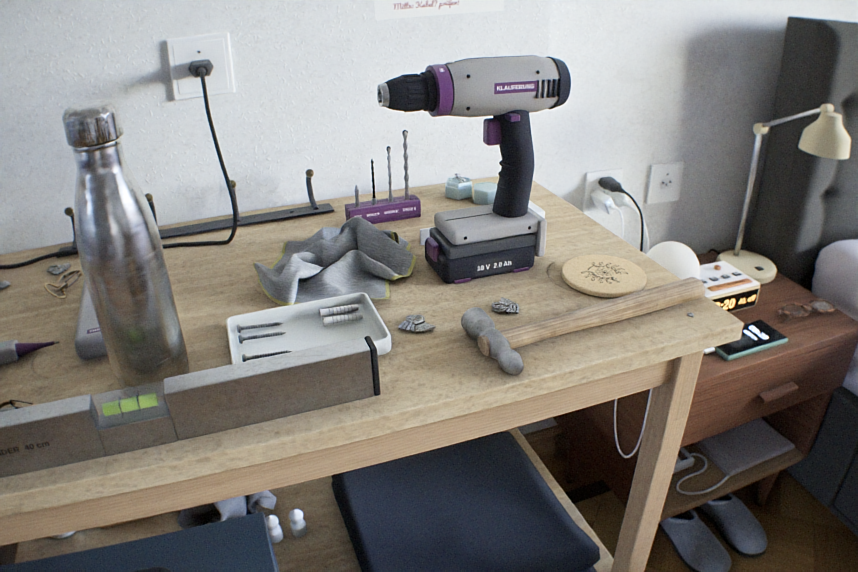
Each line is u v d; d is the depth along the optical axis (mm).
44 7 729
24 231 850
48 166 825
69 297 714
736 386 1031
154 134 865
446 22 945
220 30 833
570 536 935
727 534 1315
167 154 885
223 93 869
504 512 1008
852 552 1265
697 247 1457
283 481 563
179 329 555
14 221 838
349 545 980
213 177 927
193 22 815
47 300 708
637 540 825
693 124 1288
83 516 501
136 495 512
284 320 661
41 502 450
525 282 740
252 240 849
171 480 486
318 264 752
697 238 1444
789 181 1259
